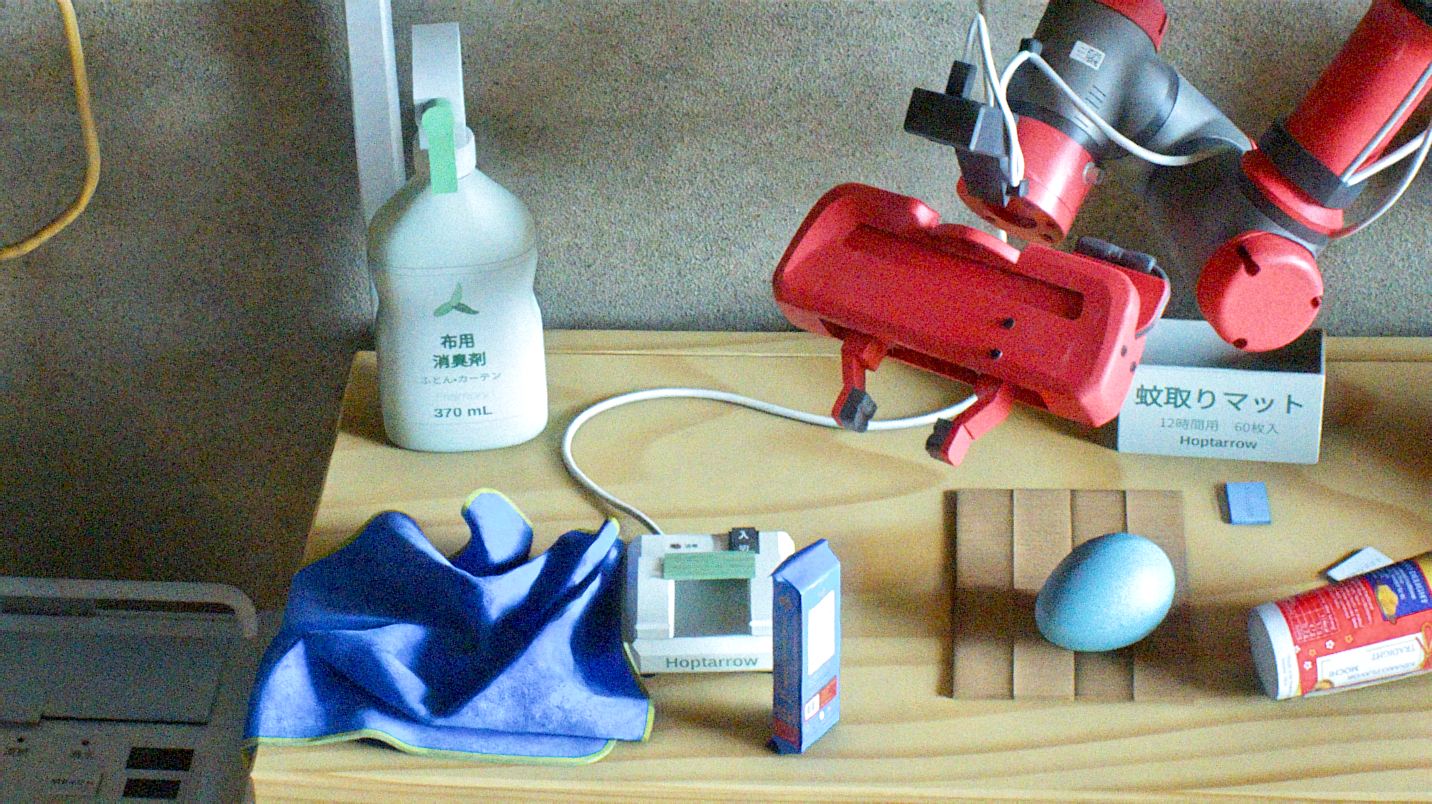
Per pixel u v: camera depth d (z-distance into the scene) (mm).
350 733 1872
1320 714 1848
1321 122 1819
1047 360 1819
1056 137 1874
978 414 1831
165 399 2280
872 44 2092
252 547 2334
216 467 2304
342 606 1972
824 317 1890
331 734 1877
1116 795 1809
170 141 2179
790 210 2157
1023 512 2006
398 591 1977
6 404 2296
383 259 2029
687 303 2199
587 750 1860
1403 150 1817
